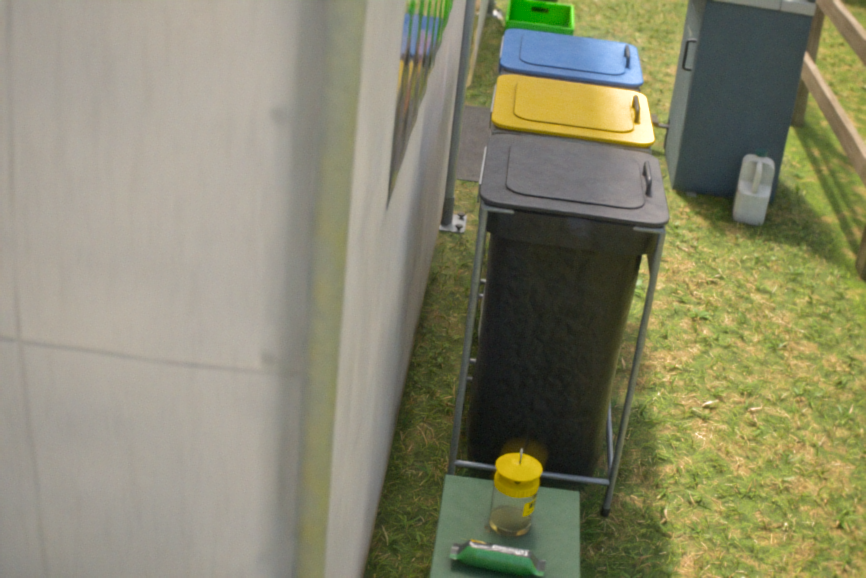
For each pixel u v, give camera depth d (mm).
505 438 3085
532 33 3999
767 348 3995
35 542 1560
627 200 2825
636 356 2912
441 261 4303
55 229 1355
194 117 1279
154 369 1422
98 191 1330
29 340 1420
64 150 1312
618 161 3037
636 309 4145
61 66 1269
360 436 2199
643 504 3187
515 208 2759
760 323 4145
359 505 2382
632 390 2953
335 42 1196
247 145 1291
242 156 1297
